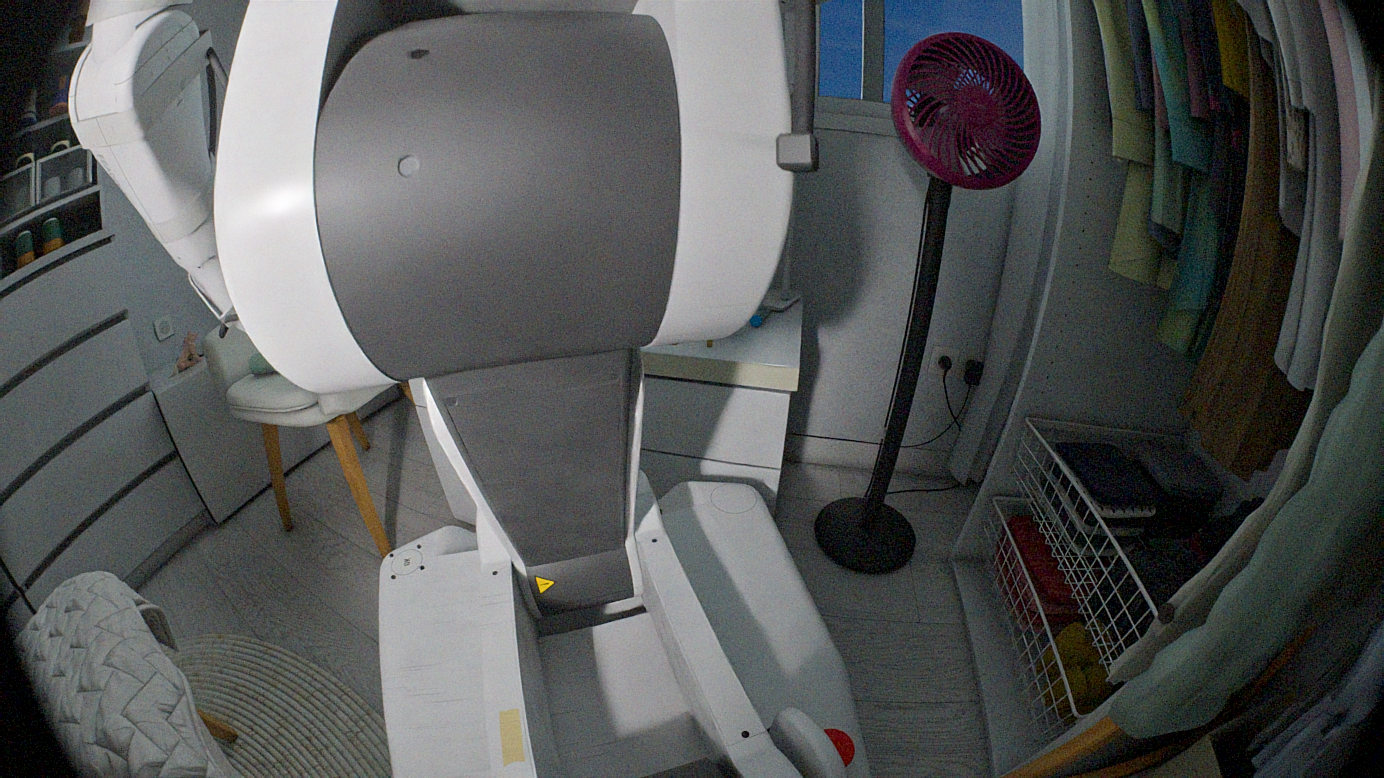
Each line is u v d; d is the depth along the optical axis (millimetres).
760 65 115
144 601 202
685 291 144
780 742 256
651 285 137
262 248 73
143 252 543
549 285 122
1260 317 223
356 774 356
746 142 120
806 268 1064
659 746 301
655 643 407
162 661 137
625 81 103
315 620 607
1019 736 463
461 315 118
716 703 260
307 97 66
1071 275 573
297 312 89
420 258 99
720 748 244
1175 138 274
